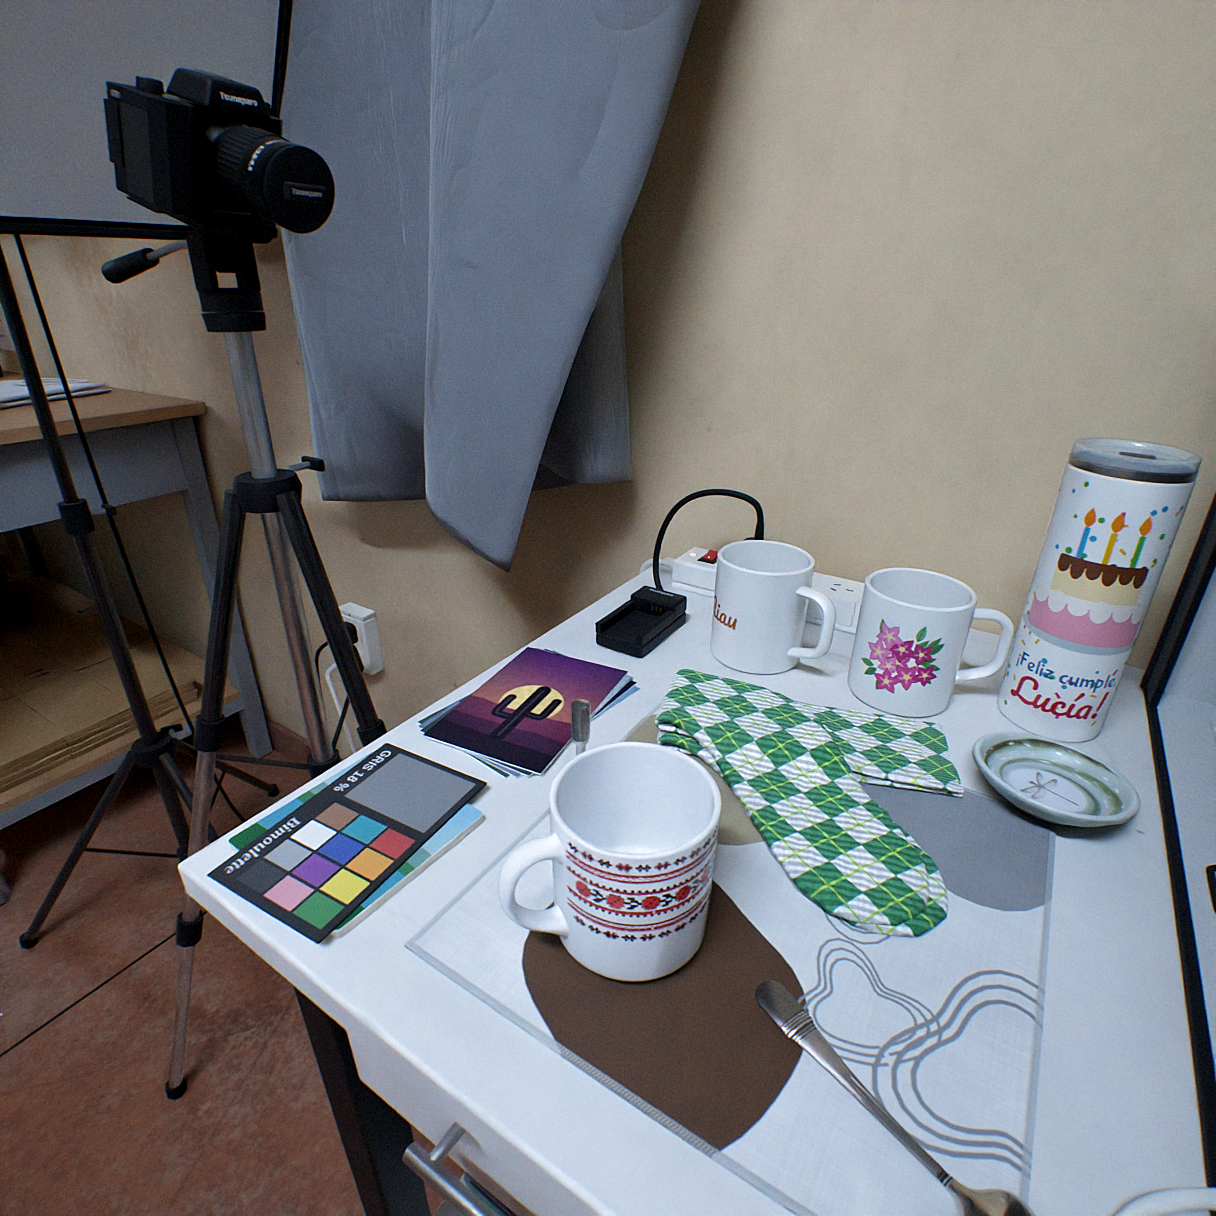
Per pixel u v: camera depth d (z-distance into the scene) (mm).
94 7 615
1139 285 514
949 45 524
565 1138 263
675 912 299
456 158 586
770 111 611
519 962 330
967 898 366
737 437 741
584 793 350
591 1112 271
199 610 1661
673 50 526
